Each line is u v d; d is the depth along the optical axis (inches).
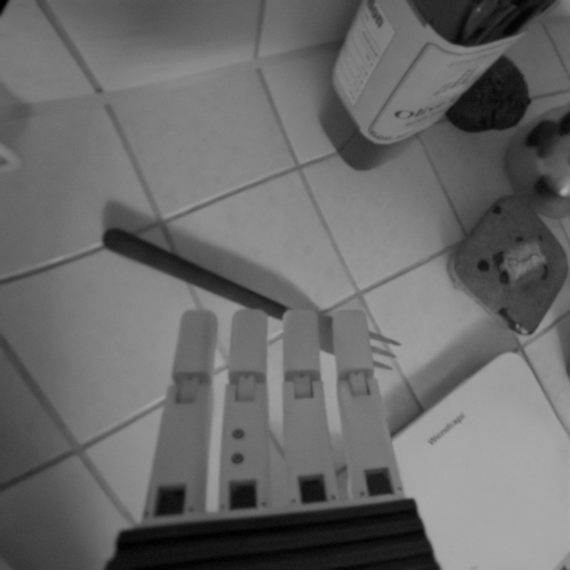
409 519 4.17
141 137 8.60
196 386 4.95
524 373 13.91
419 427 11.73
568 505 14.44
